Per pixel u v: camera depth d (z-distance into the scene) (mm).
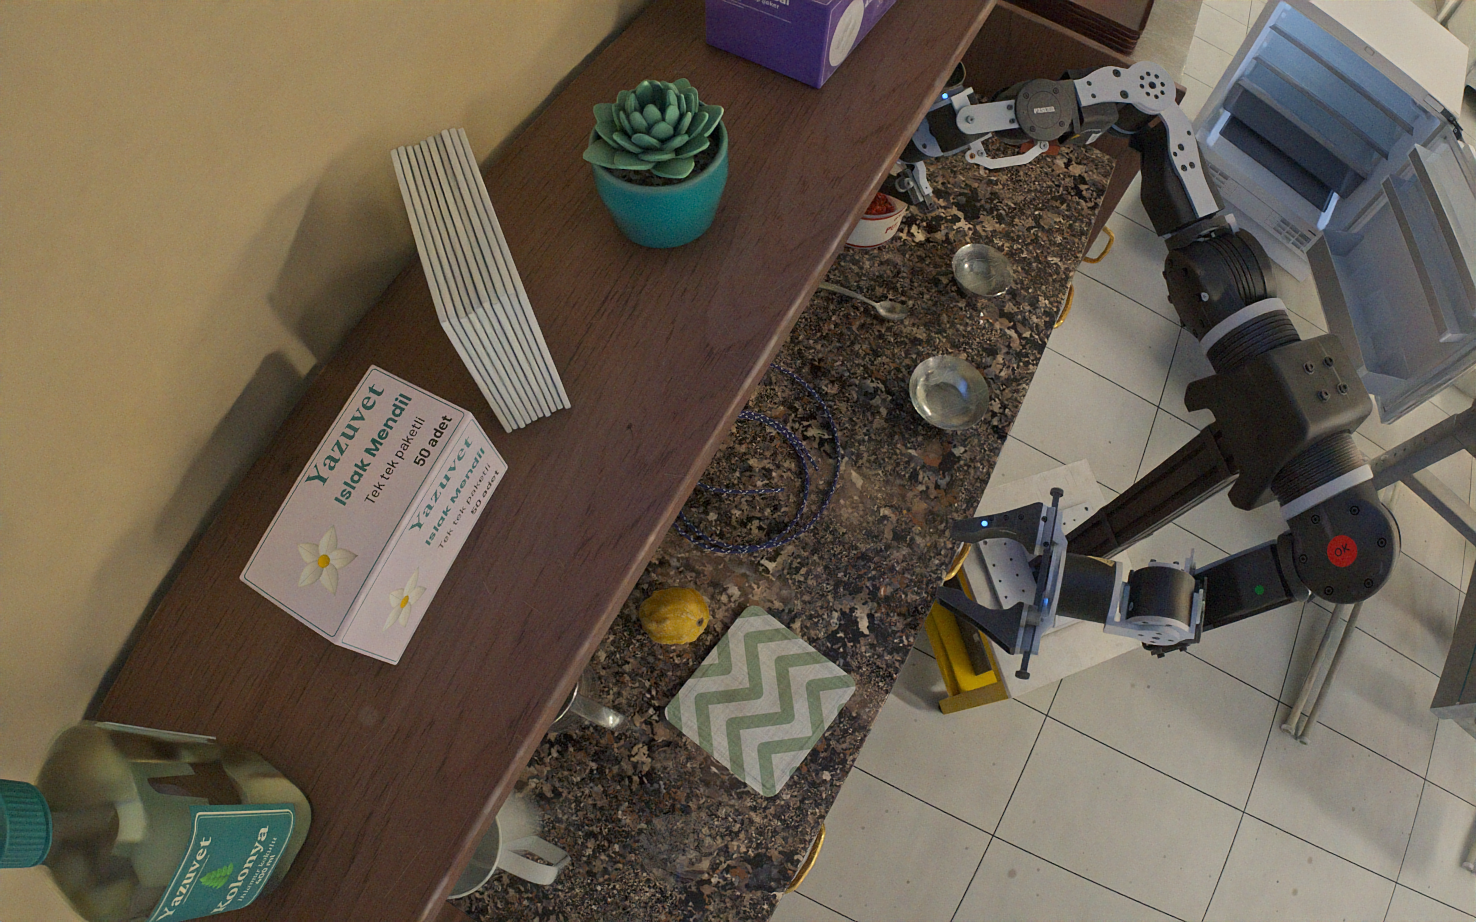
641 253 486
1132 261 2210
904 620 889
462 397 444
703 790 811
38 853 186
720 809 804
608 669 857
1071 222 1120
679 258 485
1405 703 1714
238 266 363
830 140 528
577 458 433
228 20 281
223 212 336
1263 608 709
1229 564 727
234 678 376
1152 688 1735
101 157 256
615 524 419
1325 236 1891
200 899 262
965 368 991
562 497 424
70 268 266
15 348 253
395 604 360
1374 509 605
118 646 378
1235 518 1908
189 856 246
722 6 522
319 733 369
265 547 333
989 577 1349
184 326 345
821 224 499
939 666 1638
